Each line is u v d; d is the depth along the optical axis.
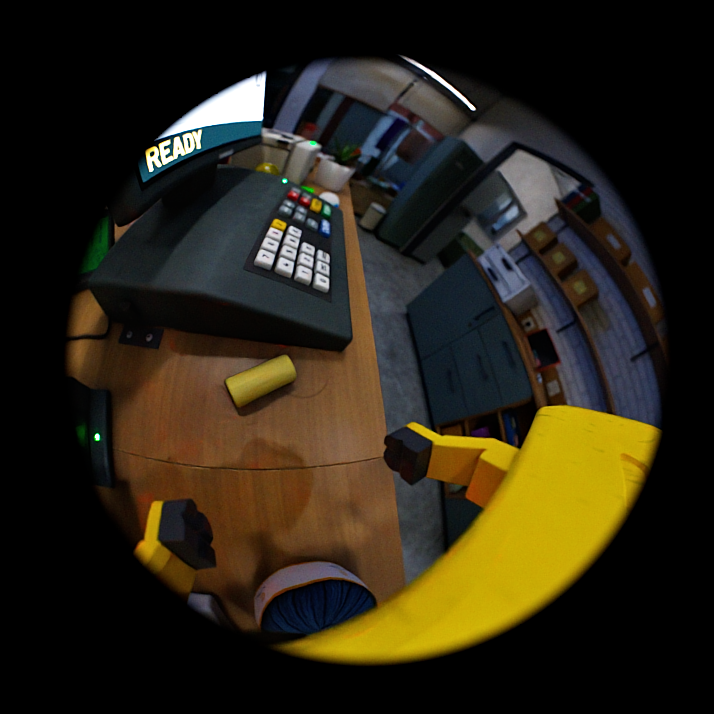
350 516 0.155
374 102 1.023
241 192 0.165
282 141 0.209
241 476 0.124
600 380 0.578
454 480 0.062
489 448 0.054
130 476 0.059
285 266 0.165
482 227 3.238
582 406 0.698
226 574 0.068
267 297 0.149
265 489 0.130
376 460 0.197
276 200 0.201
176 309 0.109
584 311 0.714
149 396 0.099
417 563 0.893
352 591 0.078
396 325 1.769
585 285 0.608
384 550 0.150
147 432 0.087
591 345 0.582
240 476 0.124
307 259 0.190
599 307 0.608
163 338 0.122
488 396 1.049
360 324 0.267
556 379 0.879
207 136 0.052
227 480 0.116
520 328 1.094
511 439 0.915
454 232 2.238
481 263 1.130
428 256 2.668
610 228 0.324
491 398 1.029
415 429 0.073
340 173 0.383
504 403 0.948
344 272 0.243
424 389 1.623
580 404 0.712
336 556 0.127
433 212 1.974
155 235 0.084
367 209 2.325
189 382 0.128
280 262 0.162
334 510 0.151
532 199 2.178
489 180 1.412
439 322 1.467
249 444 0.140
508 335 0.968
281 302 0.158
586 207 0.429
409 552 0.919
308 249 0.198
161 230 0.089
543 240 0.817
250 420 0.149
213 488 0.106
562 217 0.696
